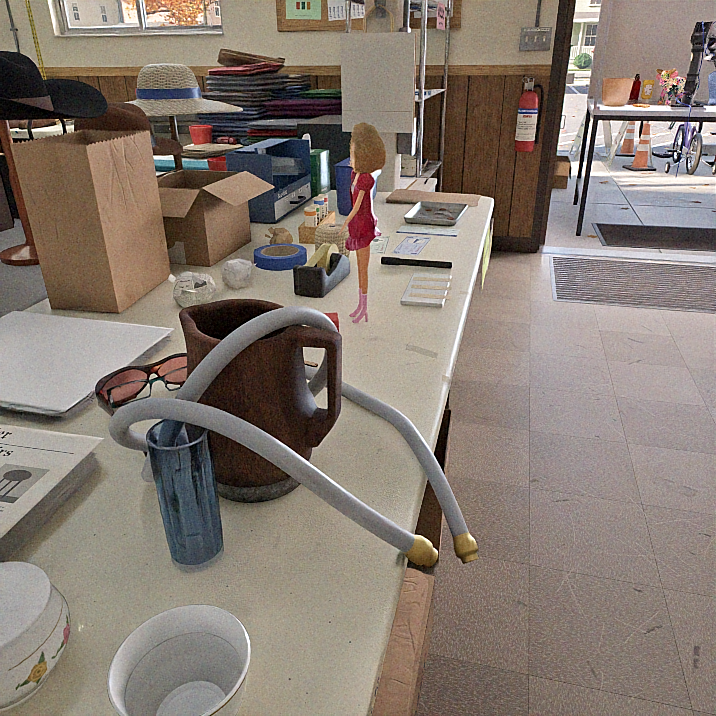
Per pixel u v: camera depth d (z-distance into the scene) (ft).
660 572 4.841
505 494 5.710
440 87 11.606
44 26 13.026
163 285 3.852
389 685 3.412
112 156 3.248
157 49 12.638
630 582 4.752
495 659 4.161
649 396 7.302
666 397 7.277
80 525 1.891
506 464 6.125
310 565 1.735
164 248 3.886
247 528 1.872
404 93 5.883
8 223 5.119
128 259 3.487
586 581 4.765
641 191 17.902
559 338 8.798
